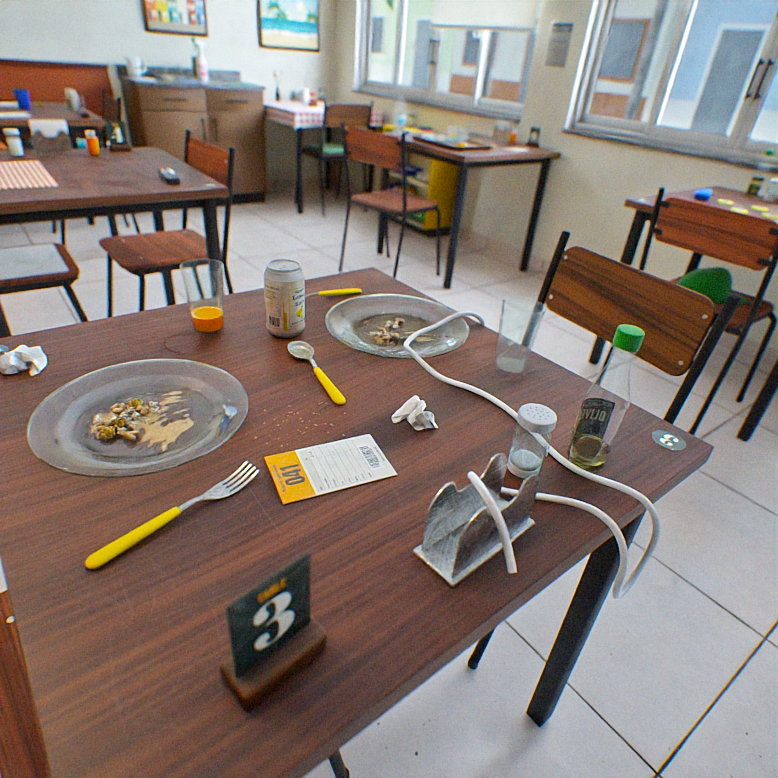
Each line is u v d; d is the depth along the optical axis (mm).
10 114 2774
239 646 387
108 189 1661
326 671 435
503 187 3666
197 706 405
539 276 3526
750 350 2709
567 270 1298
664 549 1579
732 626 1374
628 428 765
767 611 1421
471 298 3114
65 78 3658
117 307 2661
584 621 935
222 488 598
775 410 2303
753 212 2113
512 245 3741
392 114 4351
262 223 4063
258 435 688
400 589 507
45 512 553
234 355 855
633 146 2902
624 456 709
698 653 1302
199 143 2128
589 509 602
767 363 2664
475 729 1116
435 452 686
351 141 2886
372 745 1075
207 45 4118
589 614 921
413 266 3504
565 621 973
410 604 494
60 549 516
